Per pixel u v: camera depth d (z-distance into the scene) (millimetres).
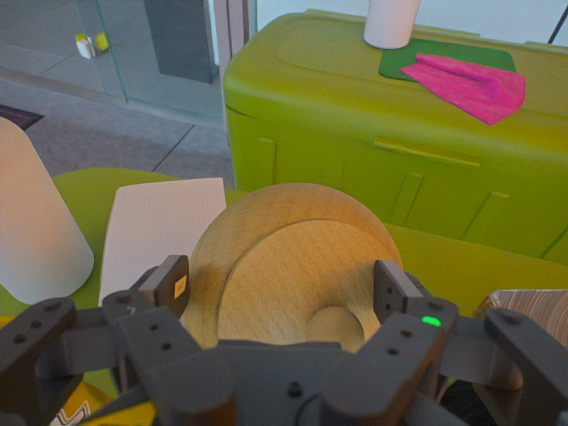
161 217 268
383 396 60
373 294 153
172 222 266
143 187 294
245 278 142
